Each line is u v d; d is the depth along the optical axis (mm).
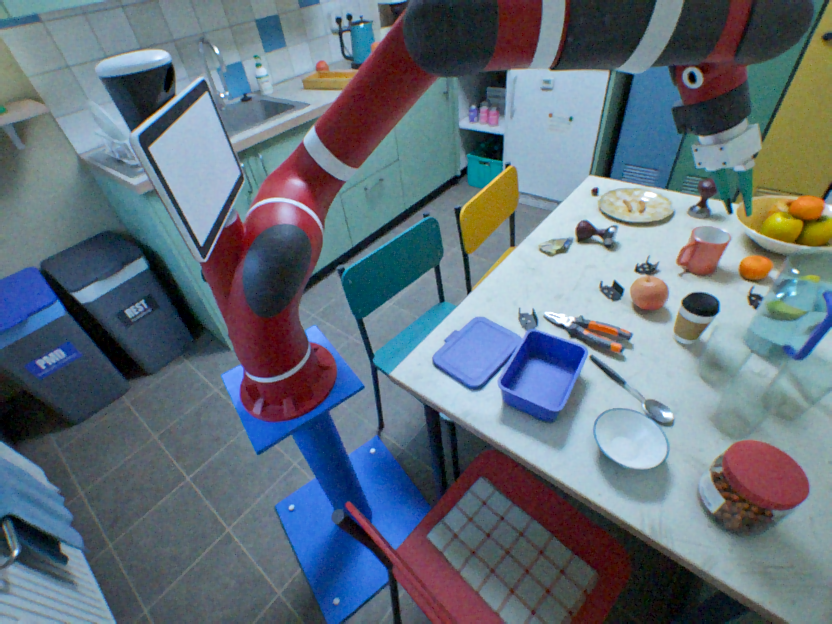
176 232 1651
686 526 622
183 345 2088
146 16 1785
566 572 836
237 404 851
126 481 1608
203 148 566
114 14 1703
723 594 670
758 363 818
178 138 503
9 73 1545
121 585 1334
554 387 828
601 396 804
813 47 1642
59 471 1676
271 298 633
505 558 868
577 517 912
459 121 2841
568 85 2178
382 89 659
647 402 776
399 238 1211
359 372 1879
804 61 1679
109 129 1540
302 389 819
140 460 1670
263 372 757
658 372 829
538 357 889
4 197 1660
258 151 1790
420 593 548
